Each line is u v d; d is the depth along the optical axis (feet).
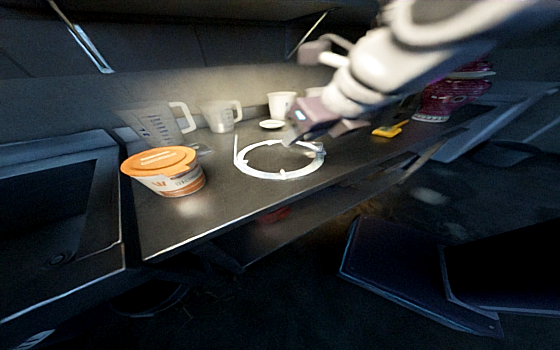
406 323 2.214
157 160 1.026
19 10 1.187
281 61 2.363
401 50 0.374
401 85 0.422
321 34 2.363
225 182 1.284
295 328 2.225
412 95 2.671
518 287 1.405
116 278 0.784
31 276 1.493
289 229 2.951
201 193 1.187
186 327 2.287
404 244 2.499
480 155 5.231
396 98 0.492
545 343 2.005
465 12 0.265
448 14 0.280
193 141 2.020
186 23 1.636
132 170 0.940
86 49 1.447
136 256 0.901
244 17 1.752
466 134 4.497
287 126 2.317
